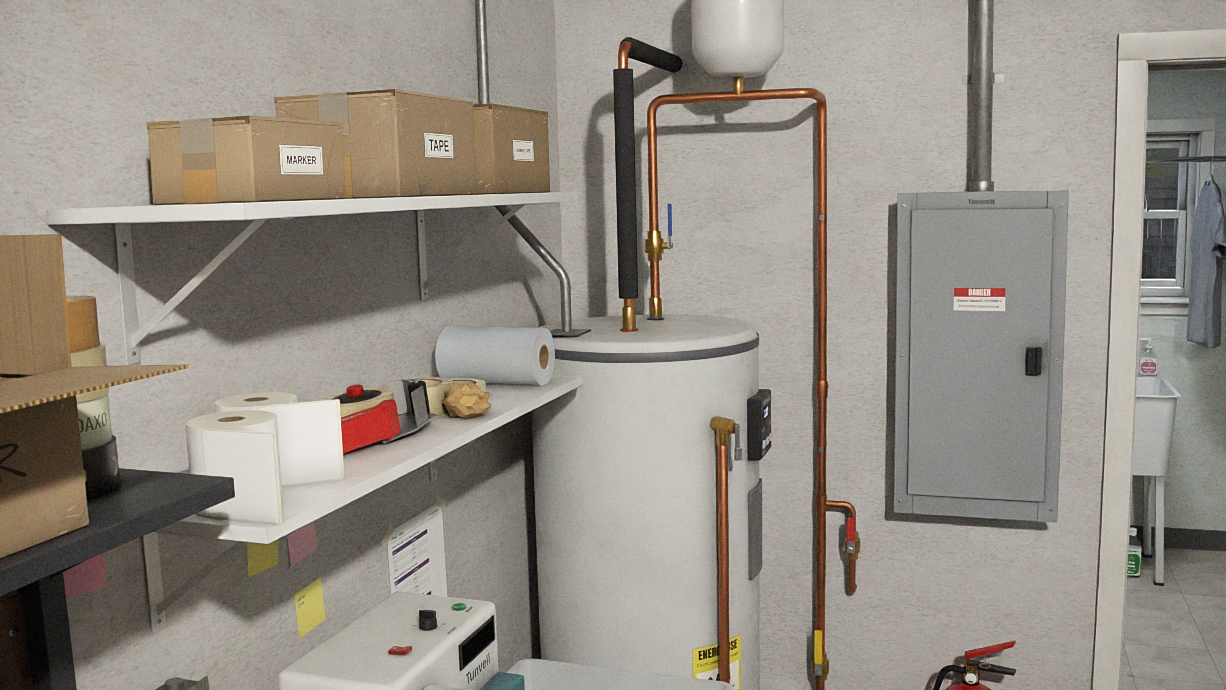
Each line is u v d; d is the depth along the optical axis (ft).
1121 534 8.086
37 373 3.135
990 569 8.472
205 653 5.038
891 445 8.583
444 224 7.217
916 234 7.995
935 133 8.146
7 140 3.932
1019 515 8.068
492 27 7.838
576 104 9.006
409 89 6.733
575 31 8.920
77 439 3.111
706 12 7.591
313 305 5.820
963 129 8.078
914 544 8.635
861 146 8.331
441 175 5.424
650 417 7.268
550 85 8.906
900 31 8.120
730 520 7.596
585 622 7.616
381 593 6.547
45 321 3.100
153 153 4.277
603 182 9.028
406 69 6.692
